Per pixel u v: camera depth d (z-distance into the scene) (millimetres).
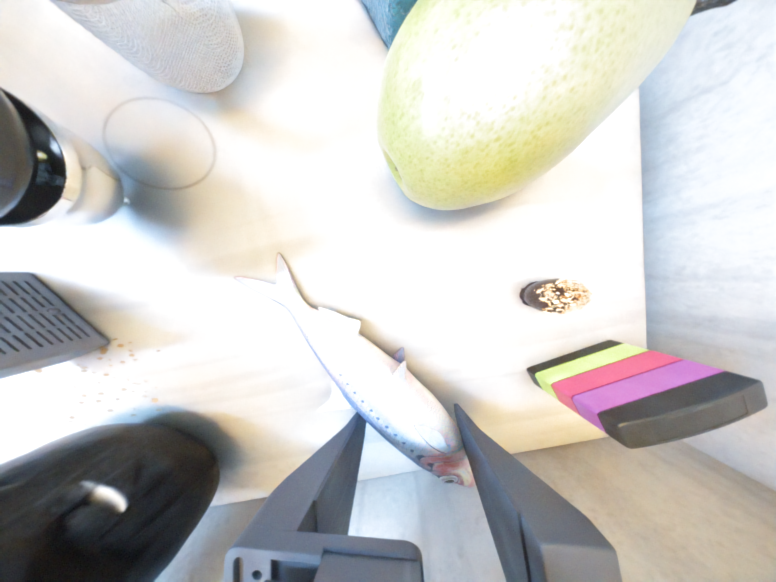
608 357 119
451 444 106
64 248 111
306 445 146
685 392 85
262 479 151
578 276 124
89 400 132
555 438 151
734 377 84
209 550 130
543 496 64
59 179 83
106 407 134
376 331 127
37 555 69
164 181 105
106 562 79
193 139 101
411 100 50
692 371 93
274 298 115
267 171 105
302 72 96
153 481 98
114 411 134
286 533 57
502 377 138
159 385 131
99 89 96
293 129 102
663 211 115
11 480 82
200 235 111
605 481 127
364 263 118
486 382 138
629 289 126
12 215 83
